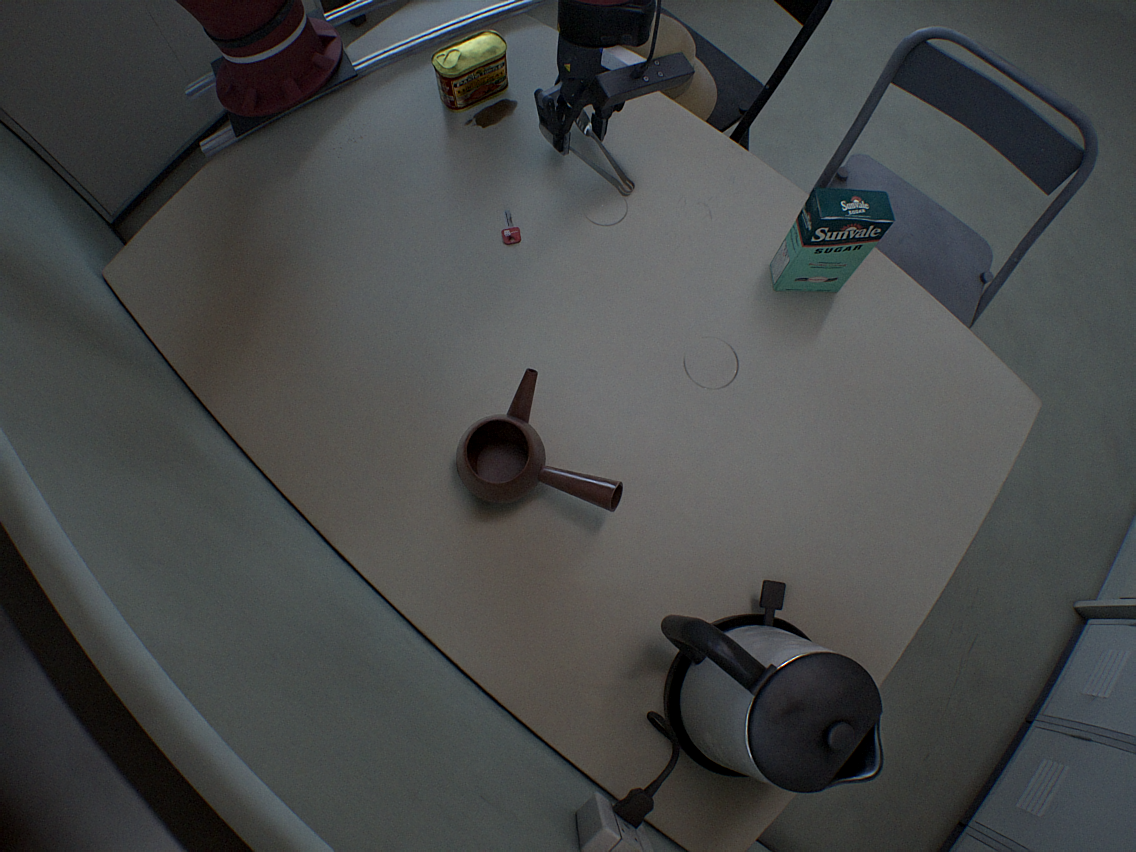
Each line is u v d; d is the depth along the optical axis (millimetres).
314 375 773
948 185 1684
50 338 402
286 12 743
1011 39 1889
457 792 351
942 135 1737
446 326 790
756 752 463
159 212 840
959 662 1334
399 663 523
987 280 1073
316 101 888
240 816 200
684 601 707
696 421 761
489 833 325
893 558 718
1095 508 1429
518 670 686
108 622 218
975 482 742
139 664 214
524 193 840
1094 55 1885
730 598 707
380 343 784
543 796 474
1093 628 1256
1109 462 1463
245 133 867
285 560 514
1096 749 1021
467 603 705
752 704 479
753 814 640
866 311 801
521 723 681
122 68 1282
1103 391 1519
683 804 645
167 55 1364
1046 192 958
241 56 769
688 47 1063
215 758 206
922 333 794
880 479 743
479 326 790
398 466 744
